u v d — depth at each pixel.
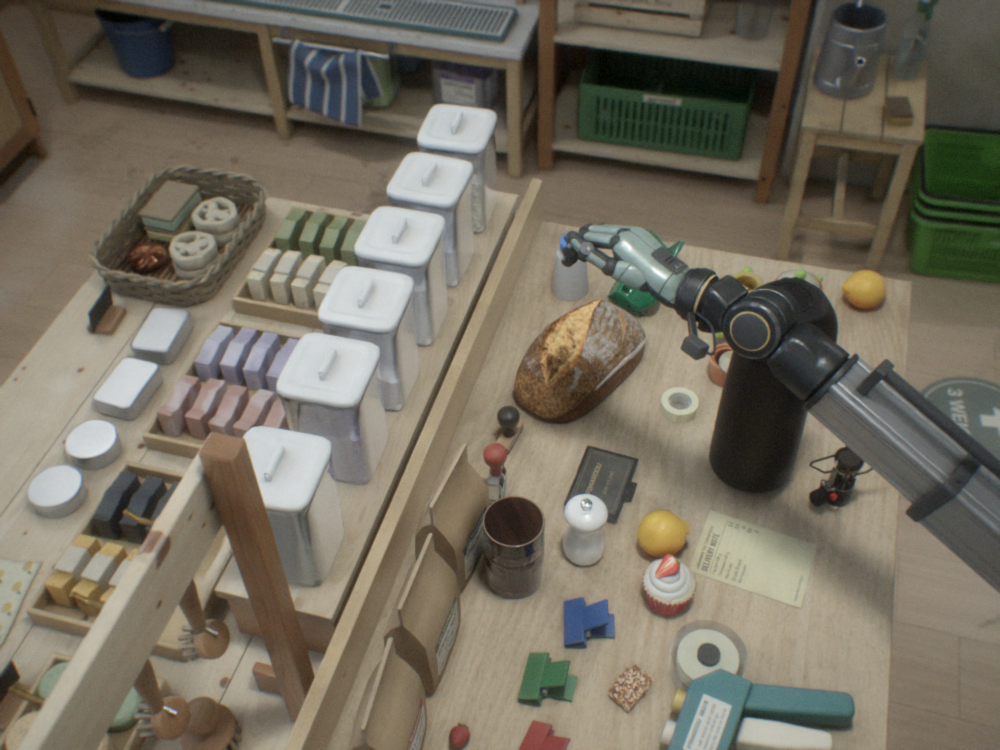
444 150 1.803
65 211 3.412
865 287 1.770
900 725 2.257
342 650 1.313
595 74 3.555
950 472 1.185
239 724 1.455
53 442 1.784
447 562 1.409
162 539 1.017
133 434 1.791
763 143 3.419
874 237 3.076
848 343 1.762
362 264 1.679
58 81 3.746
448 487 1.368
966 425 2.778
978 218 2.921
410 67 3.699
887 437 1.193
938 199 2.911
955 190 3.212
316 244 2.041
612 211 3.369
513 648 1.410
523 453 1.623
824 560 1.491
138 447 1.773
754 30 3.163
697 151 3.364
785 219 3.096
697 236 3.283
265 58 3.432
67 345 1.930
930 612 2.427
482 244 1.902
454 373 1.611
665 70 3.691
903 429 1.199
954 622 2.411
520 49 3.142
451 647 1.391
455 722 1.345
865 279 1.773
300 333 1.940
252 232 2.097
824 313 1.337
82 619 1.556
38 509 1.673
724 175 3.478
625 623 1.431
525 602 1.454
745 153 3.387
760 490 1.540
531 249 1.929
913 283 3.129
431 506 1.329
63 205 3.432
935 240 3.031
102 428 1.758
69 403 1.839
